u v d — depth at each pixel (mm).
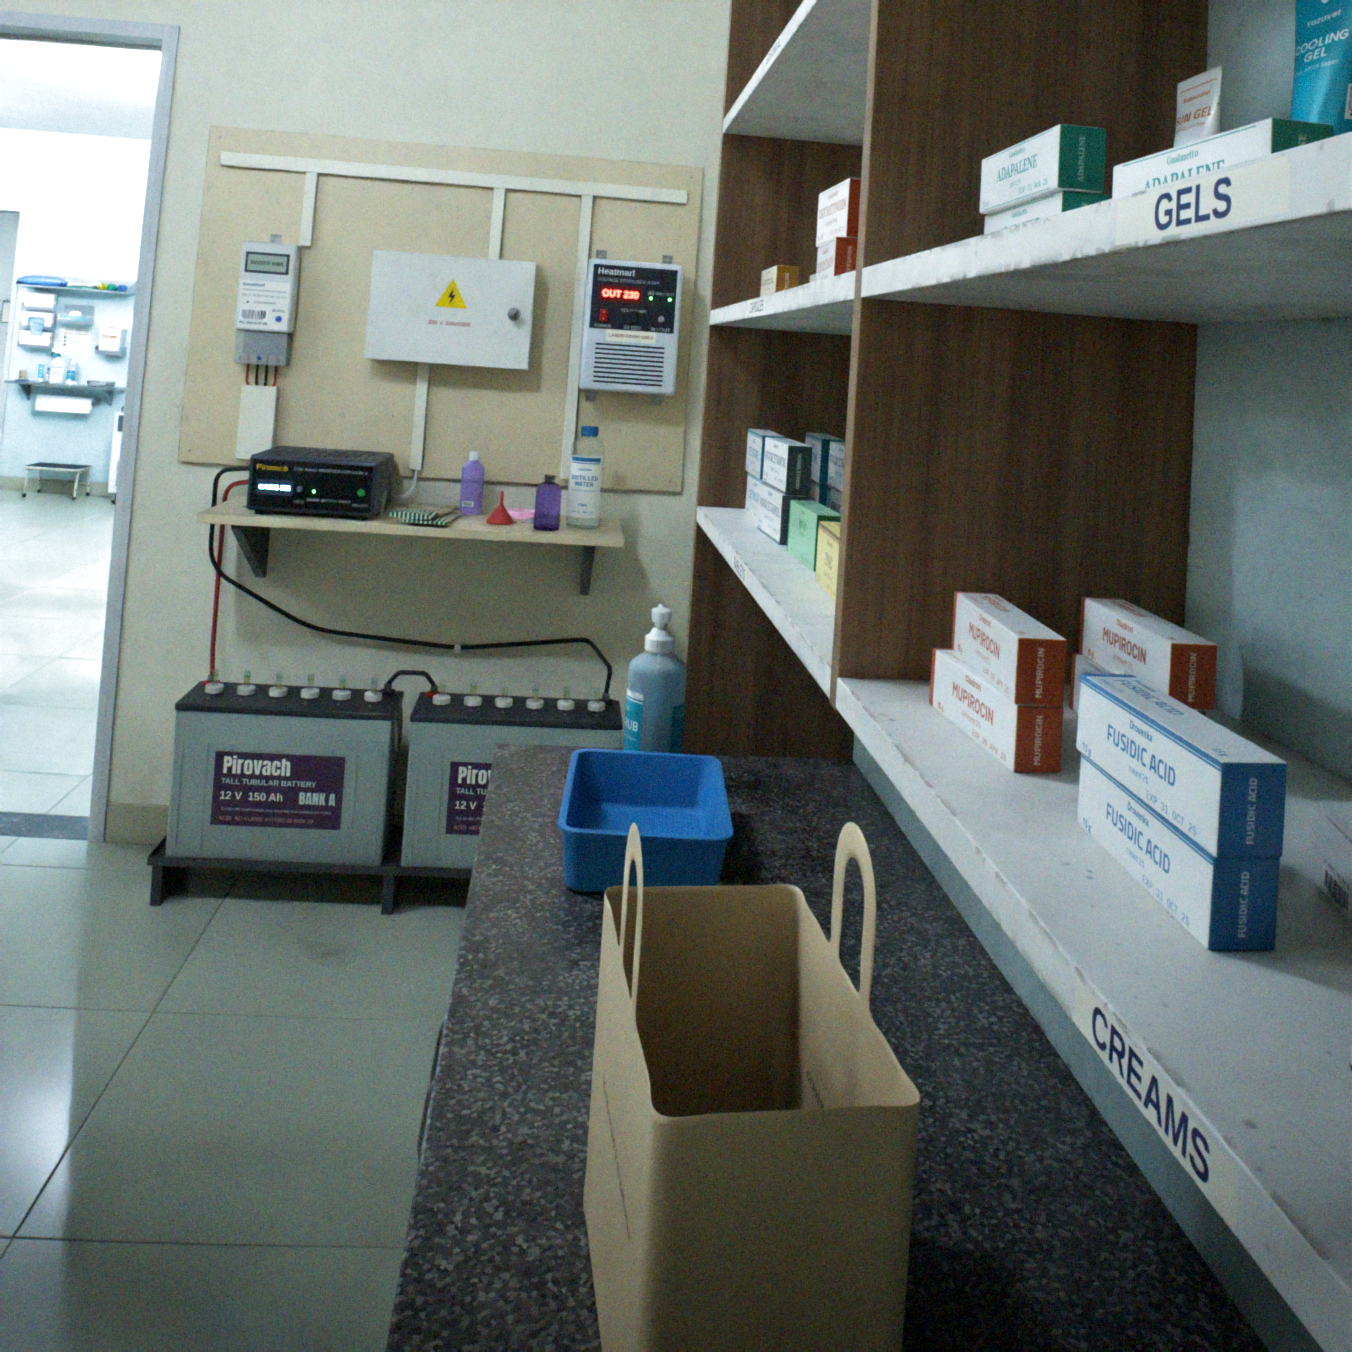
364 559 3012
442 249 3068
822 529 962
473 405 3052
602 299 2987
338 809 2665
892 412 686
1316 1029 320
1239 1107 282
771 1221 454
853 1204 460
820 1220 457
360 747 2681
